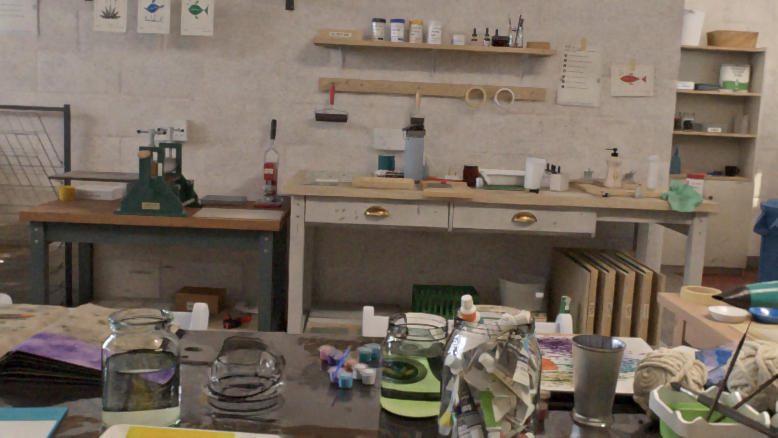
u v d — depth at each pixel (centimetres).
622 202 315.1
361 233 391.6
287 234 391.1
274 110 382.7
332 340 149.4
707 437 94.7
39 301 328.7
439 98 383.4
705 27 630.1
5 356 123.1
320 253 392.7
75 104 380.2
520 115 385.5
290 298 320.6
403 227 319.8
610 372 112.3
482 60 381.3
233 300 395.3
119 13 362.3
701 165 643.3
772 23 631.0
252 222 323.0
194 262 392.2
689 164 643.0
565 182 342.8
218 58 378.9
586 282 328.0
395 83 379.5
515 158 388.3
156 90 380.0
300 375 129.3
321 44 366.5
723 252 623.6
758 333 174.1
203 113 382.1
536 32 380.4
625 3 379.4
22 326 135.2
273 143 375.0
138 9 362.3
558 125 386.6
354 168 387.2
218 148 384.4
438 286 387.7
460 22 378.7
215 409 113.5
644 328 338.3
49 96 379.4
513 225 318.3
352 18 377.6
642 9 379.8
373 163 387.3
